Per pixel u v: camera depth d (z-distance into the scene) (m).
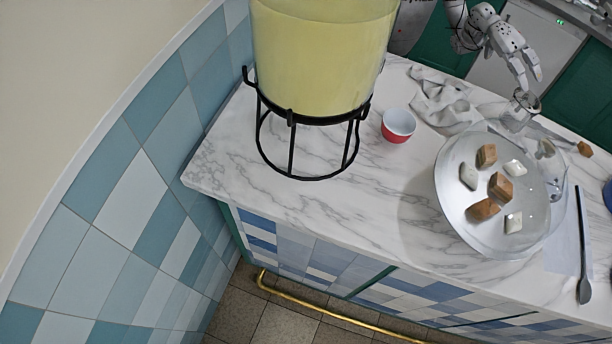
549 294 0.494
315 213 0.577
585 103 1.525
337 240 0.558
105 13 0.308
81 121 0.340
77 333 0.432
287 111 0.426
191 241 0.824
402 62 0.785
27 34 0.222
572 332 0.651
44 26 0.237
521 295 0.497
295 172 0.616
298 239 0.753
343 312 1.335
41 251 0.327
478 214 0.469
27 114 0.258
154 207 0.586
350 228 0.564
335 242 0.570
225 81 0.692
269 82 0.425
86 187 0.386
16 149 0.257
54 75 0.276
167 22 0.425
